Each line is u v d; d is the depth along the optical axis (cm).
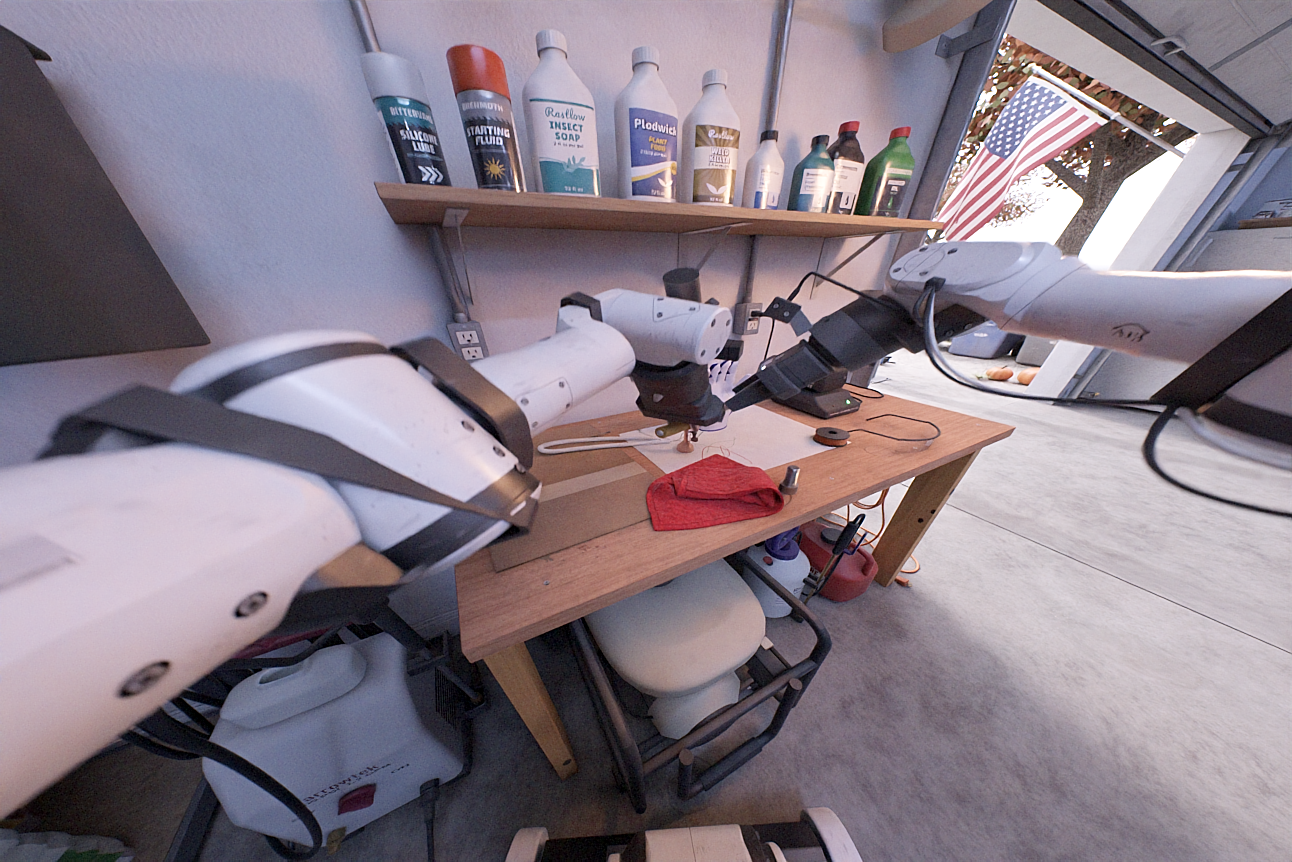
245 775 39.5
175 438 10.6
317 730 57.0
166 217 47.3
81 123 41.2
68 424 10.2
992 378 344.8
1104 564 133.8
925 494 103.8
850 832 71.4
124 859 63.9
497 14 51.0
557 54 47.0
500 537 17.7
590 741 86.2
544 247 68.9
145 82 41.7
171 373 55.0
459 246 62.6
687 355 30.8
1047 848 69.0
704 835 38.0
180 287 50.9
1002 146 291.4
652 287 83.0
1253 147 193.8
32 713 6.4
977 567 133.6
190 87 43.1
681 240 80.0
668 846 36.8
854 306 38.4
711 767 74.4
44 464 9.1
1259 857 67.4
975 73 83.0
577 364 23.9
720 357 46.0
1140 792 76.0
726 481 61.3
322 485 12.2
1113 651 103.7
